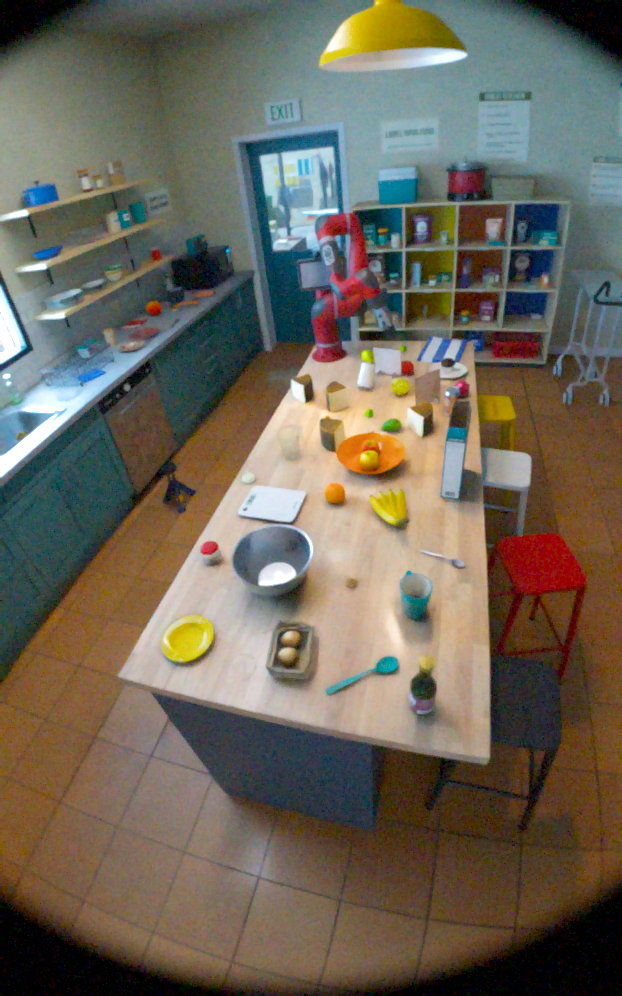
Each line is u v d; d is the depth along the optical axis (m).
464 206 3.834
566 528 2.603
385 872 1.437
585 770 1.597
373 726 1.019
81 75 2.907
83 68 2.907
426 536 1.469
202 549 1.453
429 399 2.110
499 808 1.549
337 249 2.170
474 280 4.107
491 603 2.273
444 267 4.204
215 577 1.433
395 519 1.482
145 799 1.711
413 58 1.207
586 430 3.343
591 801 1.504
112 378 2.825
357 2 3.061
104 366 3.011
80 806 1.697
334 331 2.575
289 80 3.564
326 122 3.712
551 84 3.086
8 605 2.187
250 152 4.193
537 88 3.137
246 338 4.772
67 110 2.865
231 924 1.344
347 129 3.708
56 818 1.659
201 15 3.123
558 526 2.624
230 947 1.281
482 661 1.110
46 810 1.685
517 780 1.616
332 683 1.115
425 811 1.581
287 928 1.324
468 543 1.424
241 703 1.099
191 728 1.290
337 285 2.117
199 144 4.069
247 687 1.131
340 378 2.448
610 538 2.497
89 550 2.834
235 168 4.137
